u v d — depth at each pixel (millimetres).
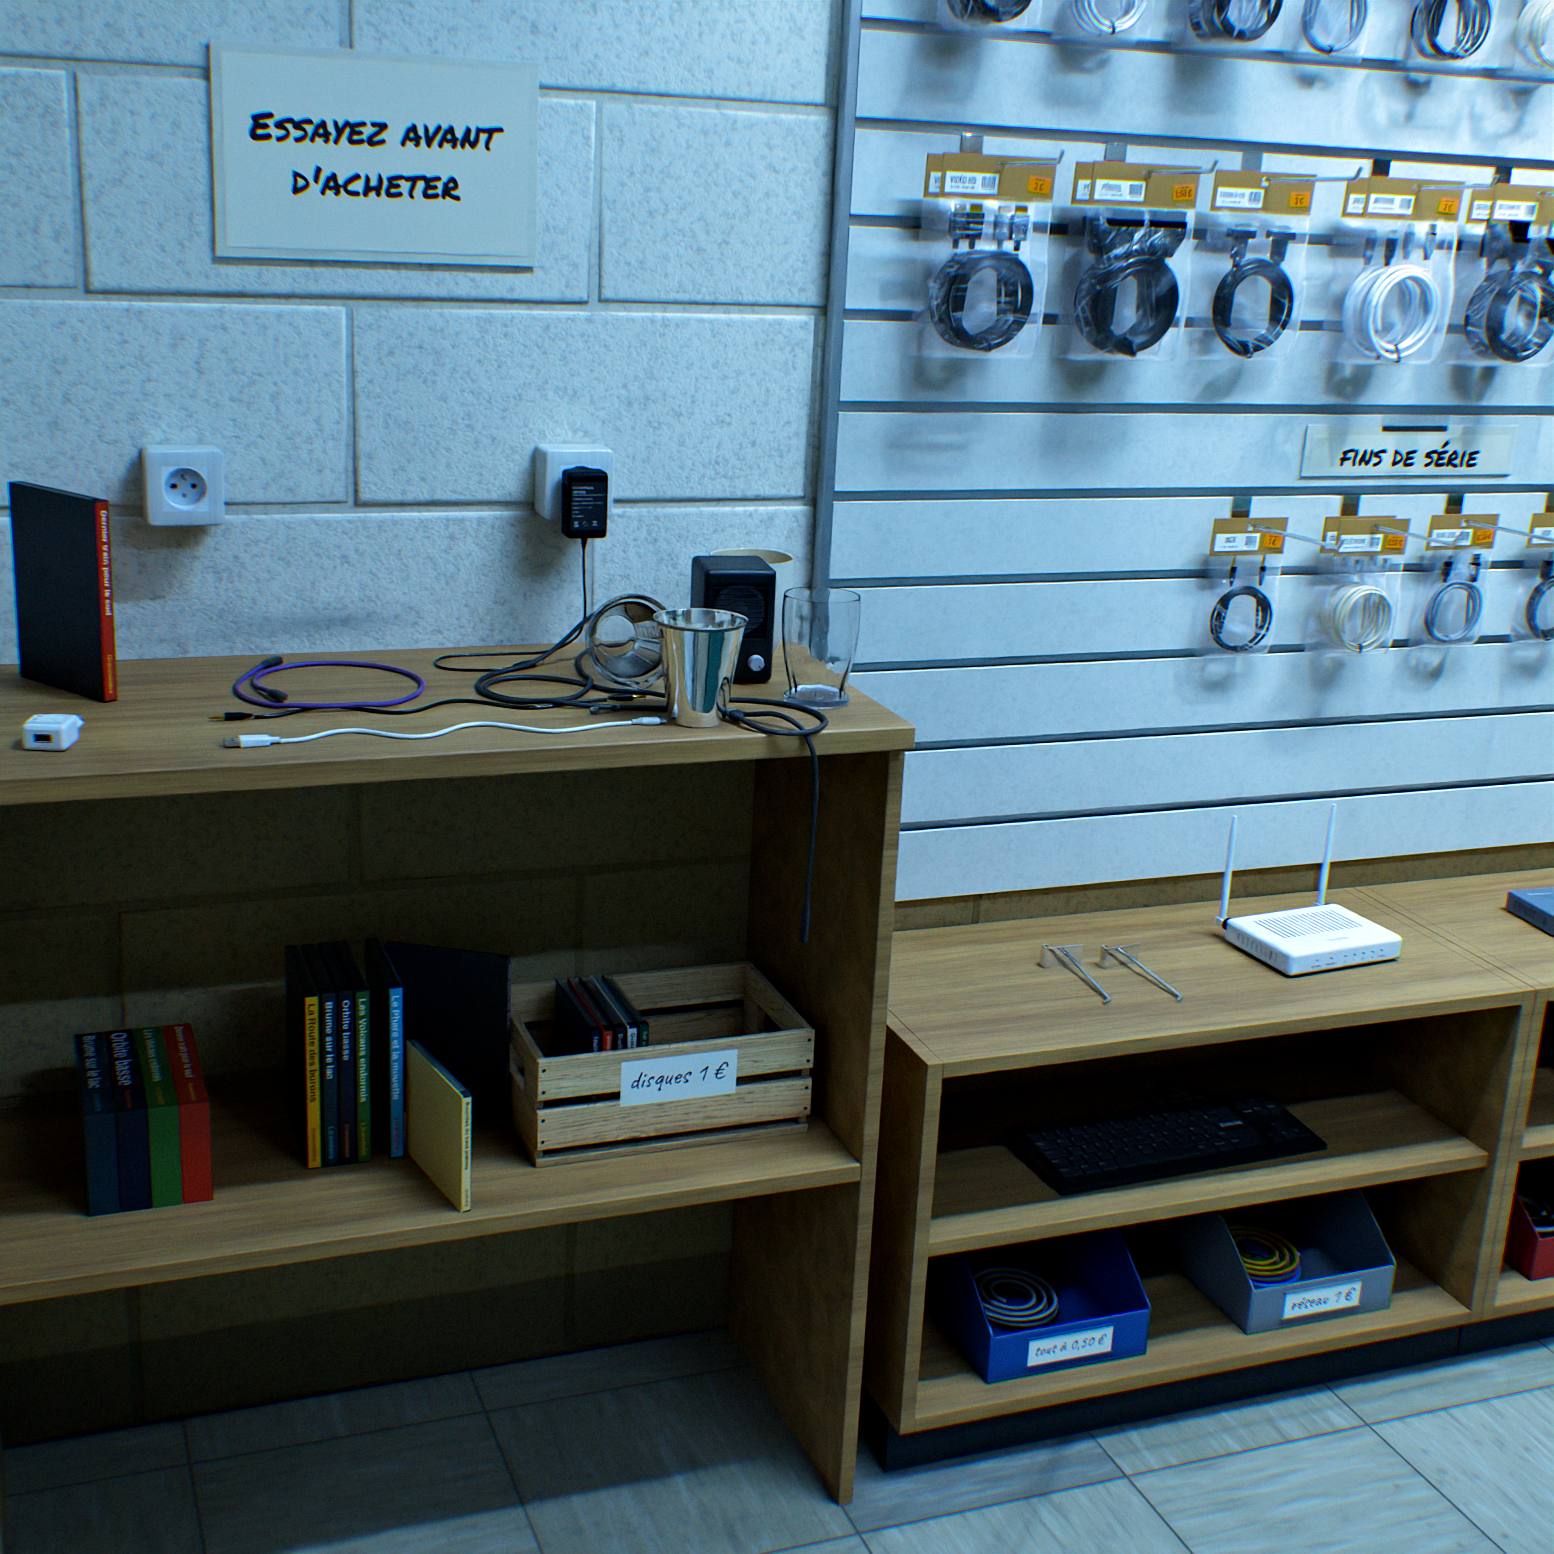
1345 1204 2573
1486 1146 2465
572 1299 2459
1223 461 2426
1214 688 2516
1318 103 2335
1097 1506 2242
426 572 2132
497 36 2004
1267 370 2412
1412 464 2523
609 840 2299
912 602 2328
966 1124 2463
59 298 1930
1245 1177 2368
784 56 2114
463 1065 2132
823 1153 2117
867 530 2281
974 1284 2322
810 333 2212
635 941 2348
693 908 2363
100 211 1917
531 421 2127
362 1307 2355
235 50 1915
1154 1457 2334
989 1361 2297
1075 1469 2305
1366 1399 2468
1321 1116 2535
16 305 1915
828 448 2233
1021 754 2441
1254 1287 2530
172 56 1903
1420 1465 2345
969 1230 2217
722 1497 2224
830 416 2223
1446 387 2514
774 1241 2361
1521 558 2634
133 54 1890
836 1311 2190
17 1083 2129
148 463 1954
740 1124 2152
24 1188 1964
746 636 2063
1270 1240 2618
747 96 2112
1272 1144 2434
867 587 2316
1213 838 2582
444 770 1789
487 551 2150
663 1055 2068
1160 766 2520
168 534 2025
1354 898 2668
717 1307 2537
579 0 2023
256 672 2017
